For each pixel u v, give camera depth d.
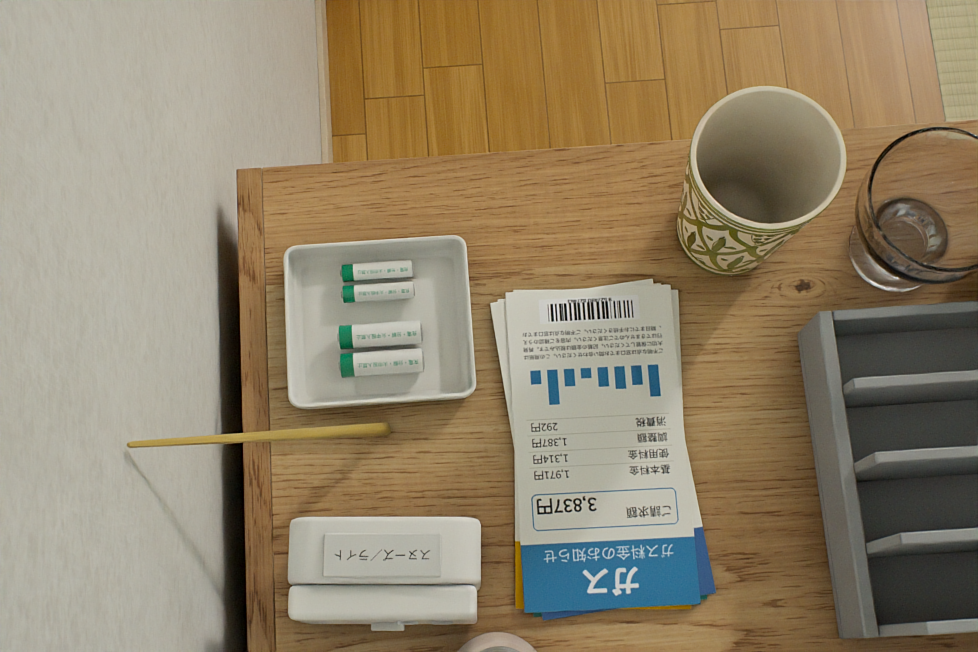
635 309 0.769
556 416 0.753
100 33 0.560
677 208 0.792
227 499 0.777
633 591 0.728
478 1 1.622
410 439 0.757
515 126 1.580
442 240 0.771
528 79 1.595
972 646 0.727
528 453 0.748
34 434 0.438
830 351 0.718
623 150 0.802
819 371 0.729
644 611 0.732
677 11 1.618
